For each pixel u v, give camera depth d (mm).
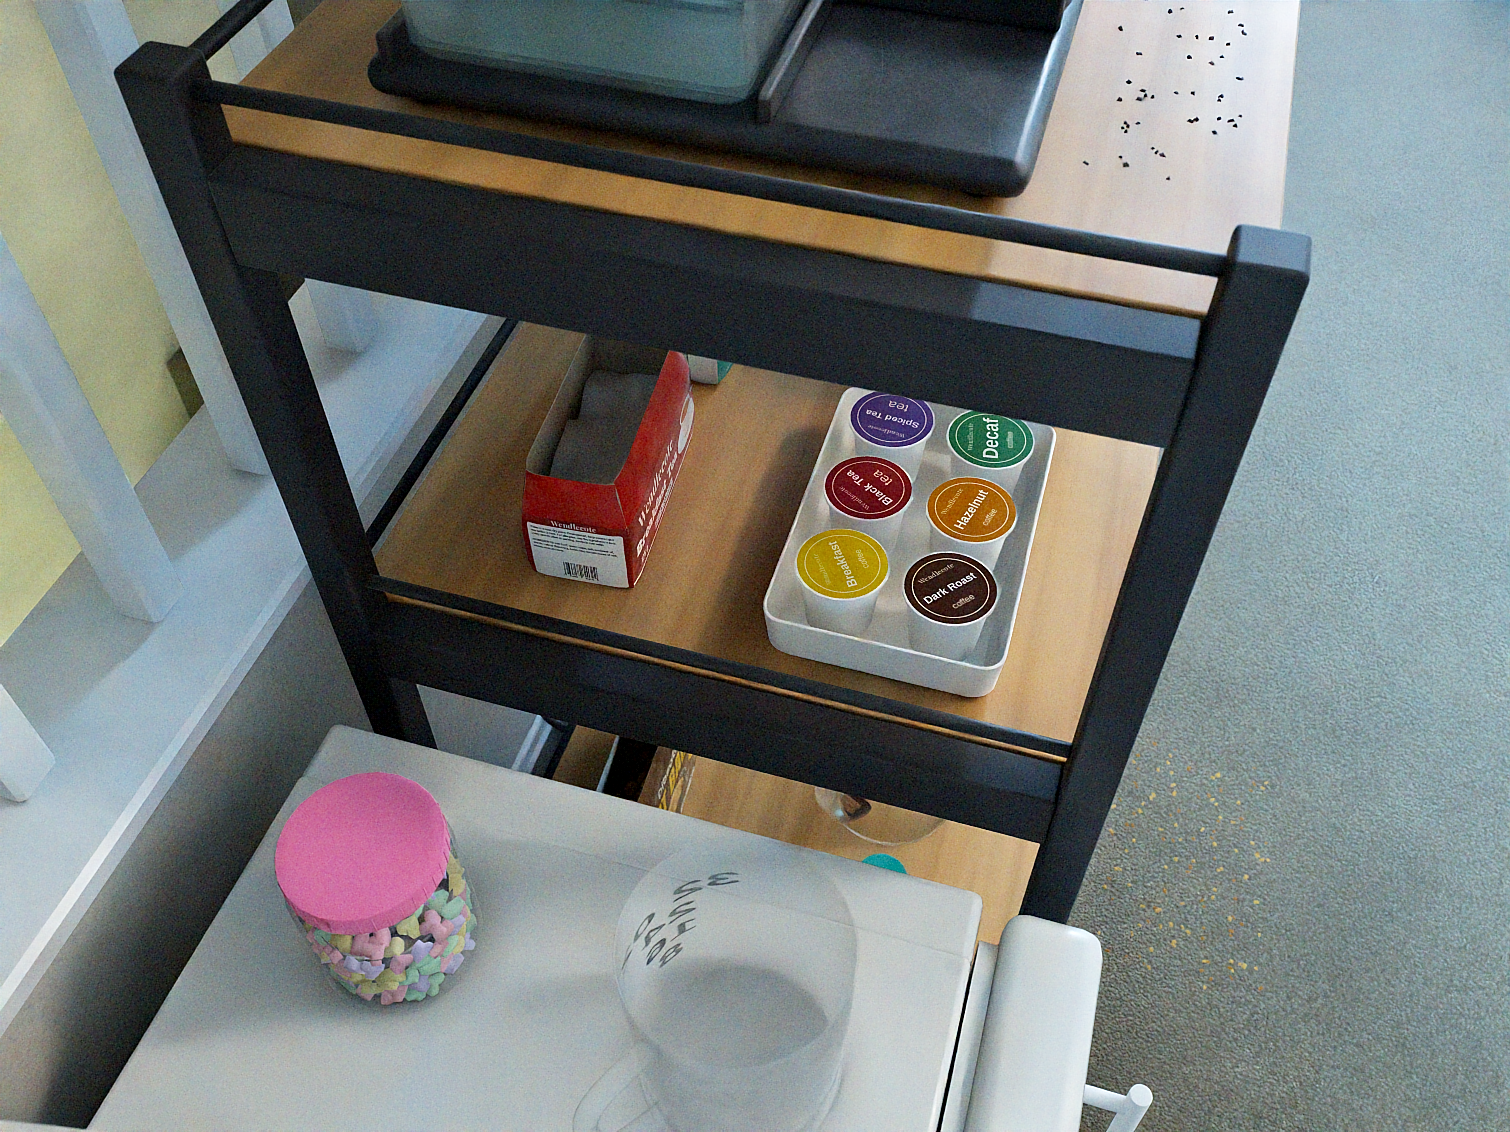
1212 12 610
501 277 522
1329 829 1310
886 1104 631
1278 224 507
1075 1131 632
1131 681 591
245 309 579
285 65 581
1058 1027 659
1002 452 771
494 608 716
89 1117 725
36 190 1978
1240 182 525
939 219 457
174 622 753
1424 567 1525
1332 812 1322
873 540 728
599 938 685
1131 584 547
